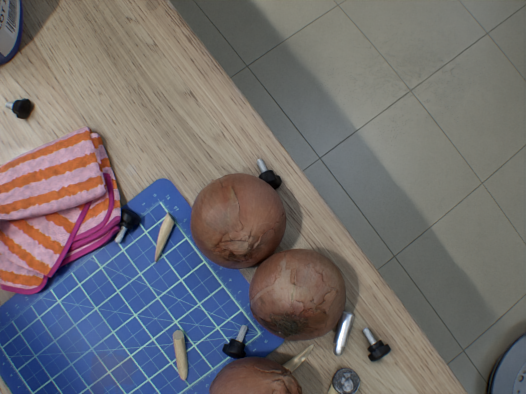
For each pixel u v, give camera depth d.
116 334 0.489
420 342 0.489
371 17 1.516
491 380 1.331
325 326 0.438
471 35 1.510
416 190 1.442
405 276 1.409
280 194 0.510
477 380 1.365
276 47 1.502
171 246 0.501
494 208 1.434
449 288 1.403
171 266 0.498
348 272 0.499
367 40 1.505
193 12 1.520
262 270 0.445
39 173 0.482
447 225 1.428
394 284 1.406
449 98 1.480
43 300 0.493
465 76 1.490
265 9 1.520
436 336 1.385
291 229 0.505
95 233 0.491
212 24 1.514
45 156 0.489
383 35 1.508
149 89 0.526
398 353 0.488
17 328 0.489
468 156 1.456
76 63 0.531
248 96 1.481
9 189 0.472
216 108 0.522
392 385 0.483
